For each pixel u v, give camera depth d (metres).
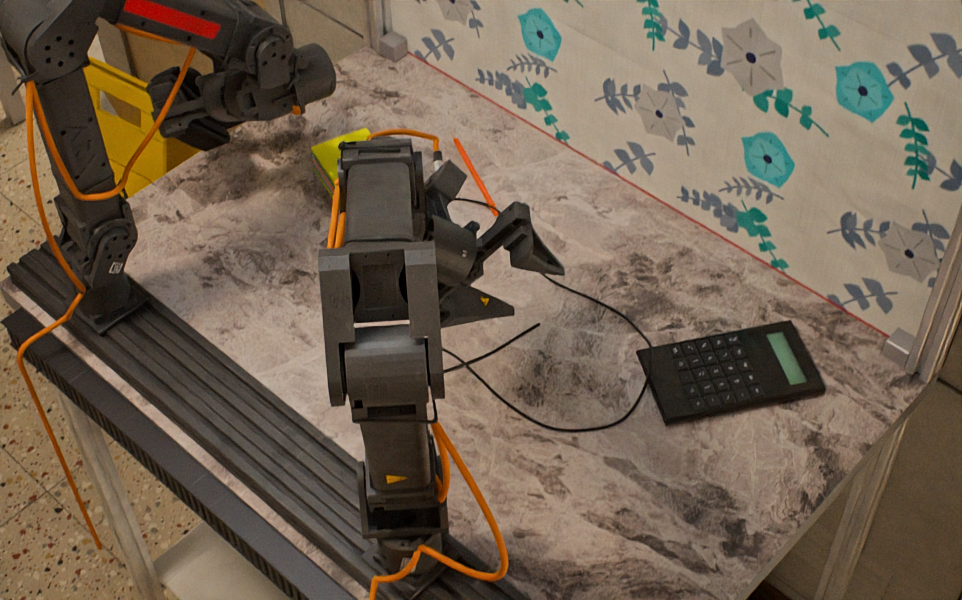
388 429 1.068
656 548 1.360
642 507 1.392
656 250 1.630
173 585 2.122
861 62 1.334
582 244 1.639
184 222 1.675
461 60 1.808
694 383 1.482
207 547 2.167
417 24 1.831
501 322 1.559
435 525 1.260
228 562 2.148
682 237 1.644
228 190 1.711
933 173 1.351
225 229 1.665
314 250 1.639
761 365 1.497
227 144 1.768
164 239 1.656
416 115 1.799
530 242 1.261
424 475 1.180
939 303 1.413
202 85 1.555
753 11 1.395
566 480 1.415
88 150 1.365
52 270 1.583
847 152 1.417
